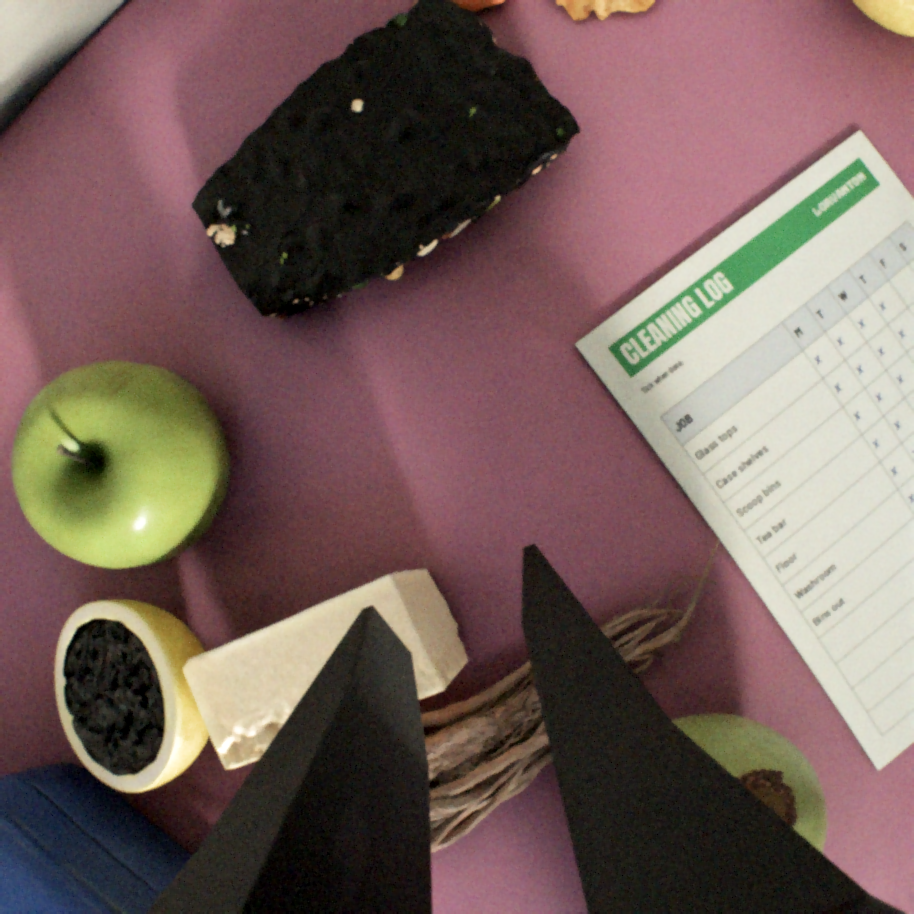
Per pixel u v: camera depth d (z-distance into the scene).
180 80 0.303
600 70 0.289
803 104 0.283
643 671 0.278
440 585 0.294
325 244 0.276
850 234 0.280
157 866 0.272
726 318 0.284
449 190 0.273
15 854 0.232
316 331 0.298
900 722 0.277
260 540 0.299
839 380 0.280
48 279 0.307
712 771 0.051
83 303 0.306
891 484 0.278
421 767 0.091
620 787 0.054
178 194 0.303
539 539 0.291
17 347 0.308
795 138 0.283
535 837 0.290
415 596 0.258
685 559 0.286
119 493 0.236
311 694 0.085
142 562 0.258
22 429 0.240
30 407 0.242
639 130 0.288
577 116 0.290
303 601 0.298
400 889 0.079
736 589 0.285
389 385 0.295
